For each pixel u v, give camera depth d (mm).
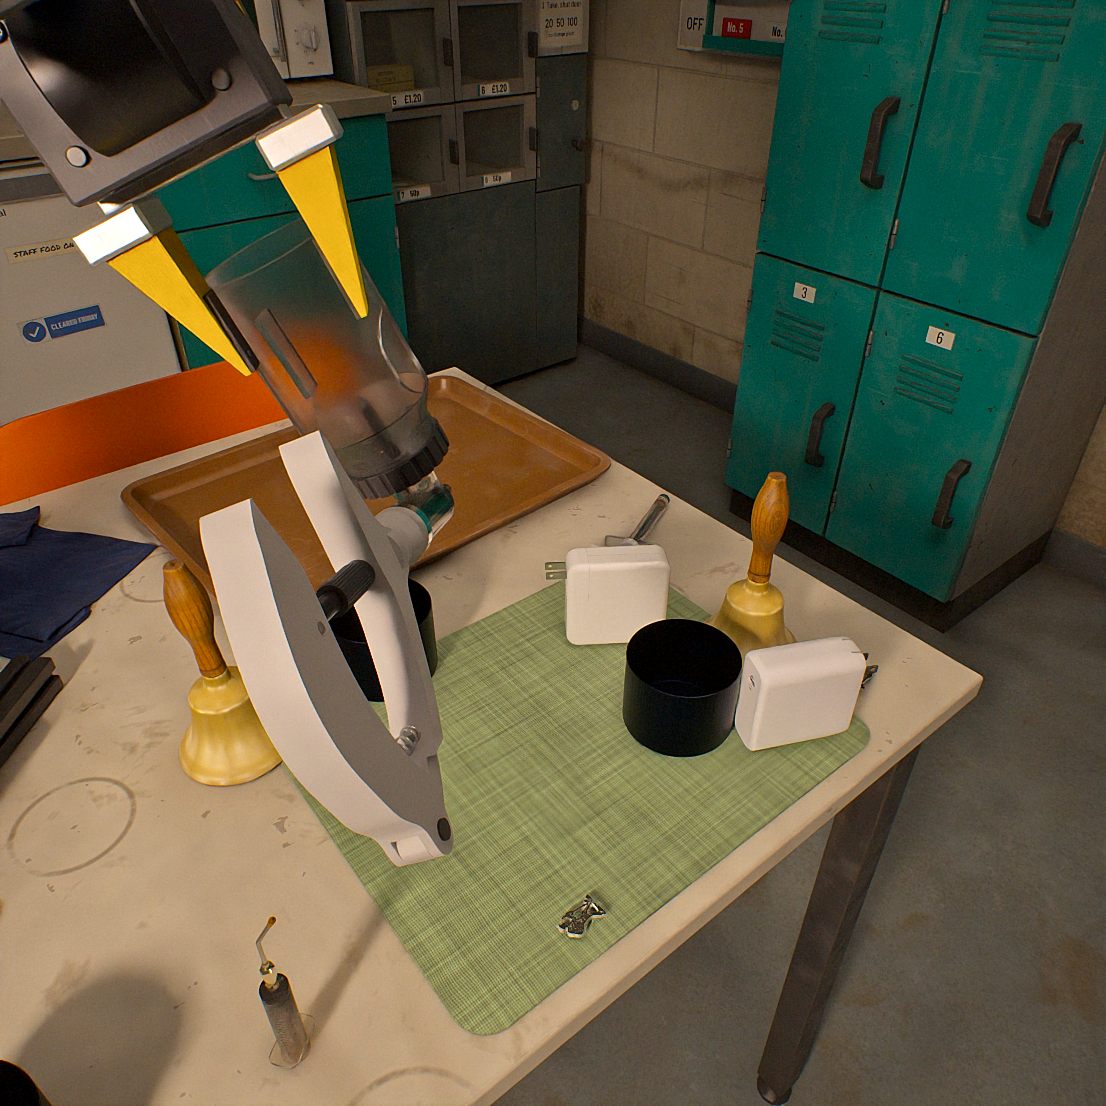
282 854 547
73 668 684
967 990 1216
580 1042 1159
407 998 473
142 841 555
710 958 1253
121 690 664
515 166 2533
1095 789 1499
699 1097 1105
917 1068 1133
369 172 2017
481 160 2652
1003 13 1286
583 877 531
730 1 2129
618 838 554
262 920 511
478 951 493
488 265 2537
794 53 1571
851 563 1954
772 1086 1077
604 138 2649
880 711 646
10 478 907
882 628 723
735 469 2078
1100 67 1218
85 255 297
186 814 571
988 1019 1183
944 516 1627
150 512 859
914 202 1497
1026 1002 1202
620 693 658
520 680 670
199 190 1805
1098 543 1917
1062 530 1968
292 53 2008
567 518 857
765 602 657
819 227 1661
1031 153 1326
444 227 2388
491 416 1024
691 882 529
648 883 528
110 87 250
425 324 2494
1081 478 1894
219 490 893
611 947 497
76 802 579
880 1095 1107
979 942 1273
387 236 2119
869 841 773
